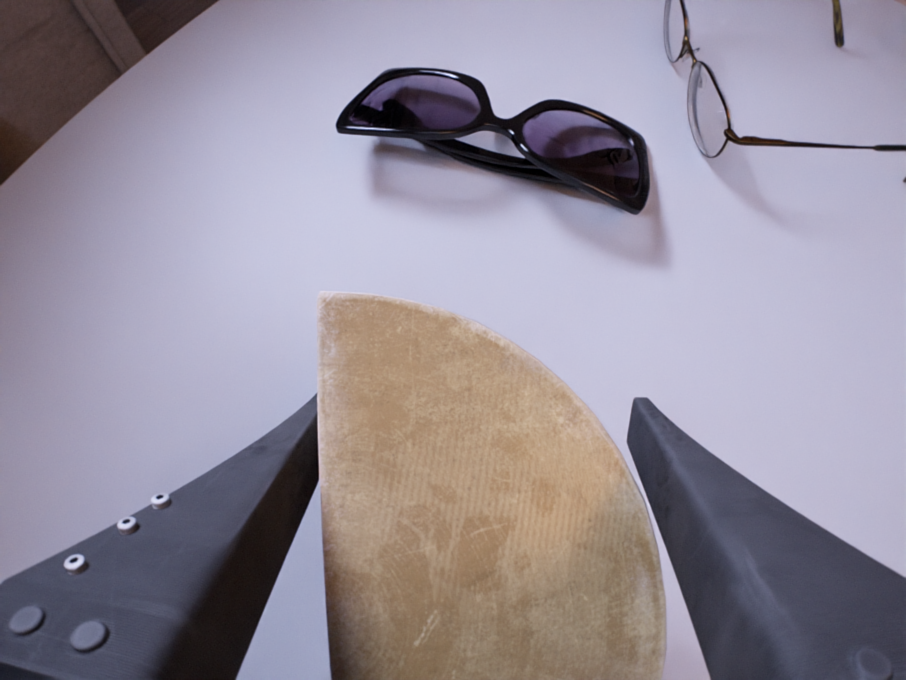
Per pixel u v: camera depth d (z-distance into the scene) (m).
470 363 0.107
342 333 0.107
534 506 0.099
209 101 0.273
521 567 0.096
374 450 0.101
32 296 0.234
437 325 0.108
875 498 0.190
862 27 0.292
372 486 0.099
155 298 0.231
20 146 0.947
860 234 0.234
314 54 0.283
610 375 0.213
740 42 0.282
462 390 0.105
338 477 0.100
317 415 0.110
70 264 0.239
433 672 0.091
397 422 0.103
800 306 0.221
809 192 0.243
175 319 0.227
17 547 0.191
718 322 0.219
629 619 0.095
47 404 0.214
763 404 0.206
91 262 0.239
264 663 0.177
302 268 0.234
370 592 0.094
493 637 0.093
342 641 0.092
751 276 0.227
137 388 0.216
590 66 0.274
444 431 0.103
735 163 0.249
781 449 0.199
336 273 0.232
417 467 0.101
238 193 0.250
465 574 0.096
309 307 0.227
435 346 0.107
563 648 0.093
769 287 0.225
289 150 0.258
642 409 0.111
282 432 0.101
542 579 0.096
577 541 0.098
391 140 0.258
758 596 0.059
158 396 0.214
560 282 0.228
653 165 0.249
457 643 0.092
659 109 0.262
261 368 0.217
